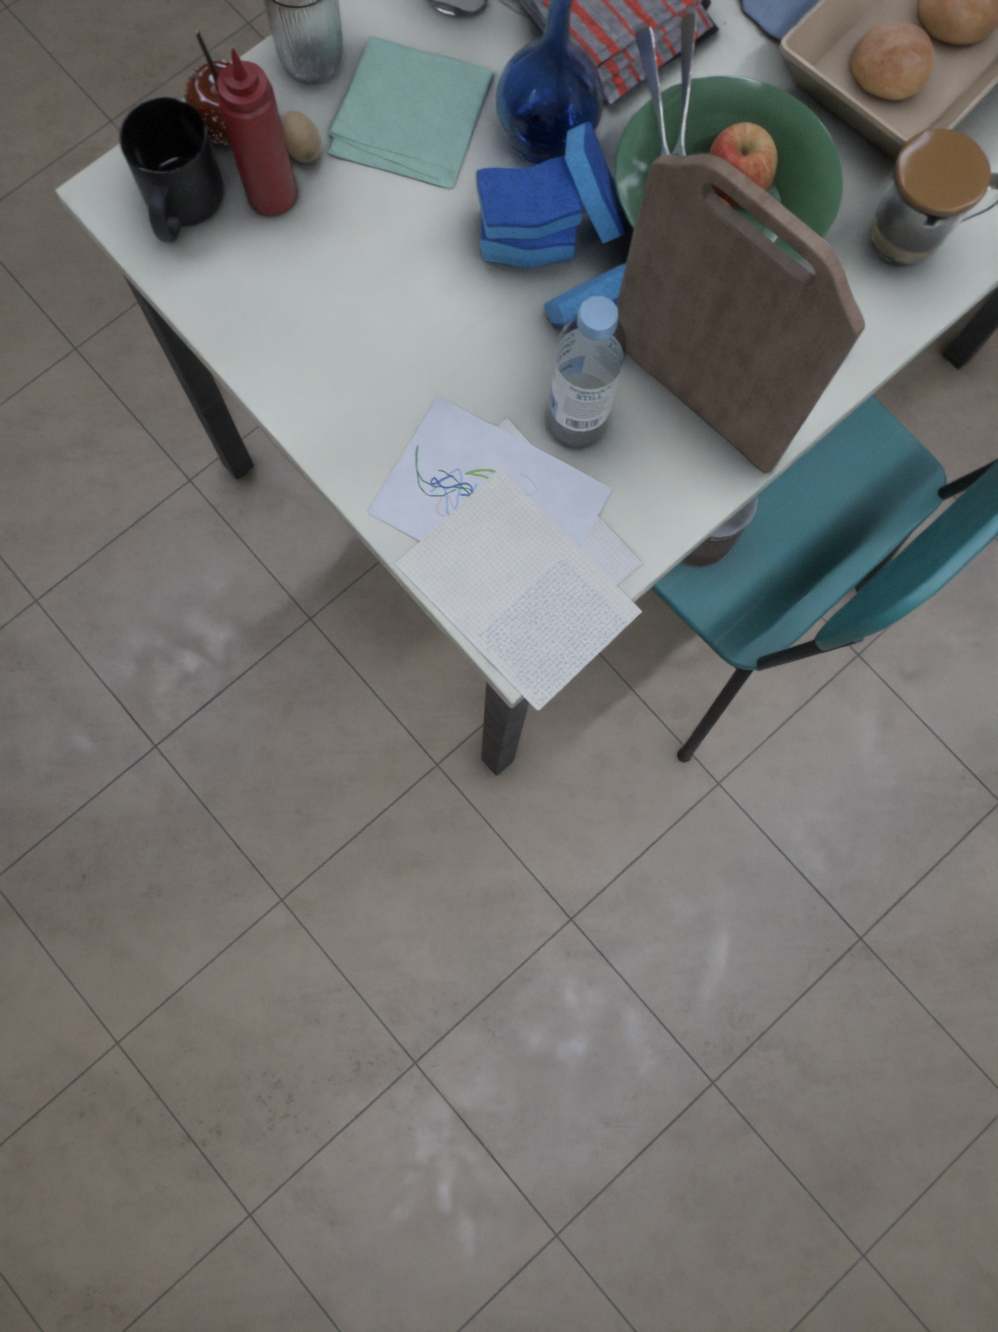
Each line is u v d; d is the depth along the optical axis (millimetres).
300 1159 1725
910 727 1884
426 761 1860
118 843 1825
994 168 1258
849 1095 1756
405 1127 1737
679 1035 1772
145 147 1202
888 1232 1714
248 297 1211
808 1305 1690
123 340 2017
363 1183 1719
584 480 1170
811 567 1459
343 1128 1735
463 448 1175
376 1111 1741
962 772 1869
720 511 1165
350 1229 1705
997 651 1915
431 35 1285
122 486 1957
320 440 1176
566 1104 1747
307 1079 1750
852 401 1194
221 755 1858
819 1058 1767
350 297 1212
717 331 1042
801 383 1005
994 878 1832
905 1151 1739
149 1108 1738
